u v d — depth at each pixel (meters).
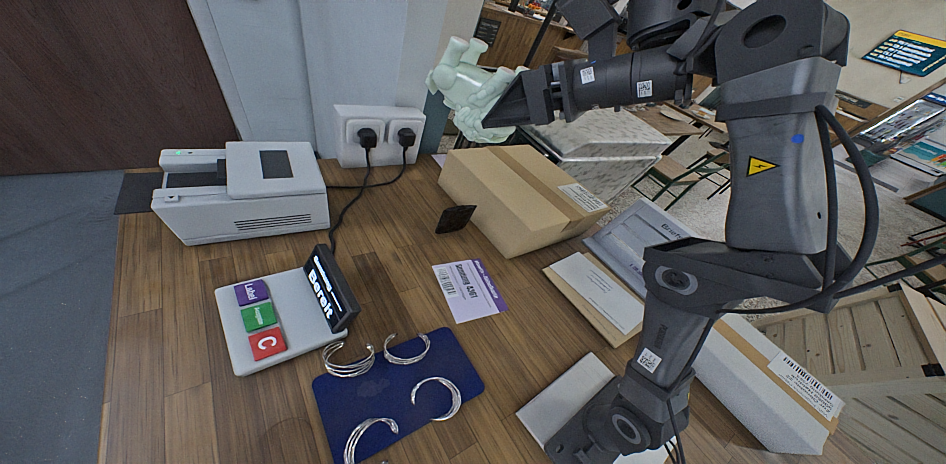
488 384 0.460
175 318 0.416
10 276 1.038
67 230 1.202
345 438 0.366
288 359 0.415
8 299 0.989
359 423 0.380
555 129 1.123
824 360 1.311
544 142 1.130
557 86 0.307
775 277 0.216
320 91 1.331
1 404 0.816
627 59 0.285
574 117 0.324
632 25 0.284
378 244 0.605
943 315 1.236
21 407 0.821
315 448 0.355
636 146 1.204
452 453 0.385
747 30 0.218
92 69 1.132
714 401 0.540
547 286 0.640
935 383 0.971
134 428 0.329
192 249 0.496
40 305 1.000
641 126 1.364
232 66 1.301
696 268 0.258
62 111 1.198
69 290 1.052
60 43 1.042
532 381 0.481
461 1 0.585
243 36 1.229
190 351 0.393
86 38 1.058
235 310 0.418
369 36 0.730
